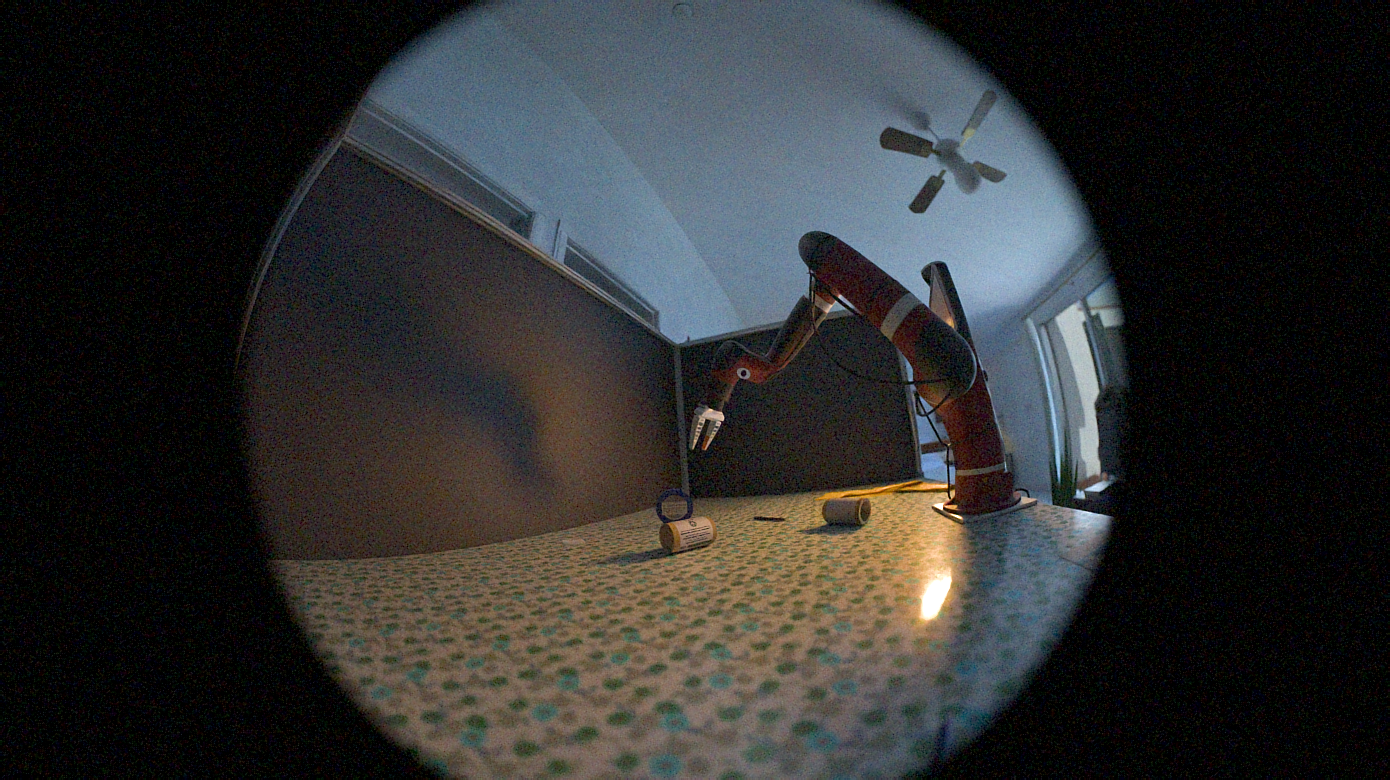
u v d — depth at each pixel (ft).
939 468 11.360
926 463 11.873
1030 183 3.010
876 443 4.484
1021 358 8.316
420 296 1.834
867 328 4.801
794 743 0.363
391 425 1.570
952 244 6.508
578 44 3.102
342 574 0.841
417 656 0.535
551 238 3.861
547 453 2.970
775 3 2.067
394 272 1.600
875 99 3.415
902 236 7.144
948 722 0.232
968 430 1.671
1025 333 7.694
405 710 0.294
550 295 3.269
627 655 0.800
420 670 0.476
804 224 8.043
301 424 0.932
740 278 12.138
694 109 4.786
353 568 0.967
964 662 0.397
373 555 1.229
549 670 0.668
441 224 1.961
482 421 2.327
